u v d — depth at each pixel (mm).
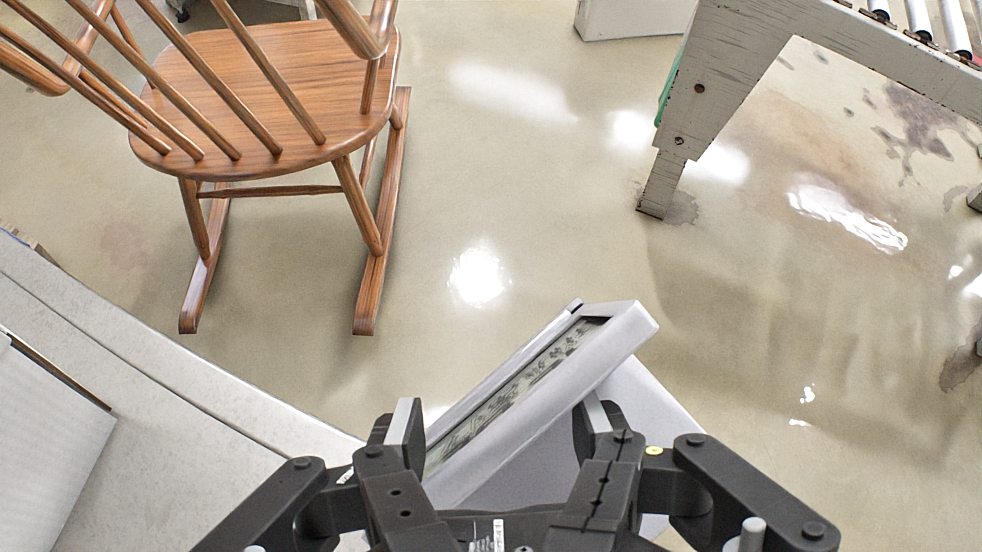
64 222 1424
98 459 382
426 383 1259
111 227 1419
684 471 146
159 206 1456
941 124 1775
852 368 1304
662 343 1323
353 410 1222
